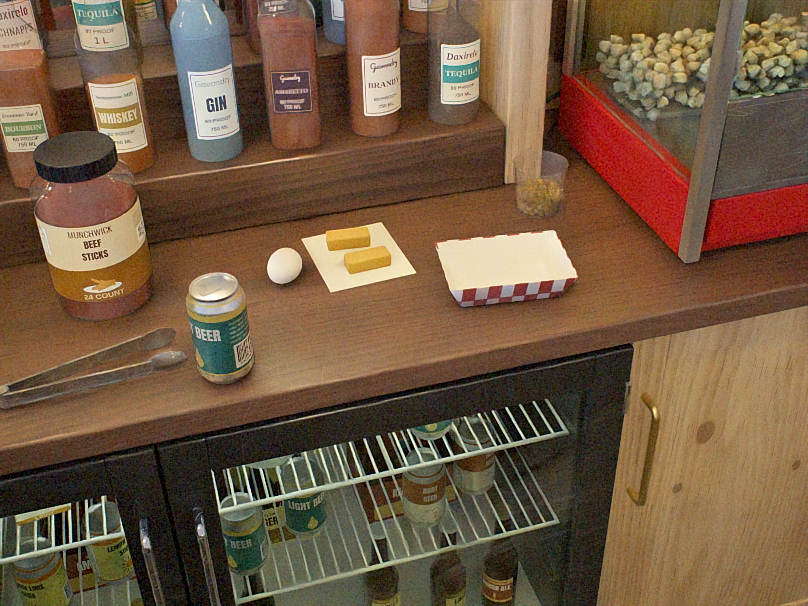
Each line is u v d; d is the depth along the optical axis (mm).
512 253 1350
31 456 1102
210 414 1143
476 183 1520
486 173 1515
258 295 1311
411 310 1279
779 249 1380
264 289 1322
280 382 1168
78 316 1269
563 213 1467
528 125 1489
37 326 1264
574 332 1239
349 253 1351
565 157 1609
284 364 1195
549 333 1235
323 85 1483
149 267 1288
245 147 1437
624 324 1255
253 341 1232
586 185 1534
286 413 1175
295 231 1439
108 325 1263
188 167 1390
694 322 1290
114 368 1194
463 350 1211
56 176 1163
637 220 1448
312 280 1337
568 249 1389
